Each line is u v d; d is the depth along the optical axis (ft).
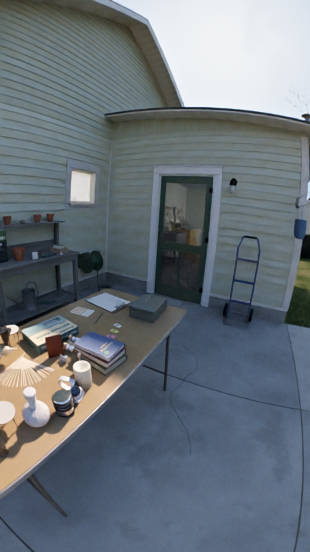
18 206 7.527
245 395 5.156
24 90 5.980
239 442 3.676
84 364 2.507
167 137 10.278
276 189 8.486
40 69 6.156
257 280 9.724
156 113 9.594
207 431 4.068
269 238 9.088
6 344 2.537
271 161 8.309
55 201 9.246
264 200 8.868
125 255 12.927
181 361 6.730
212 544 1.478
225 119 8.712
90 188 11.562
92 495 2.380
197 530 1.794
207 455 3.425
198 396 5.213
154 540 1.624
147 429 4.113
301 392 4.943
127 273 13.121
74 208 10.506
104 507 2.180
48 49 5.930
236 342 7.891
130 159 11.524
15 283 7.974
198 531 1.772
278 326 9.111
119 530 1.767
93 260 11.095
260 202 8.964
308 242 29.922
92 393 2.386
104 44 8.572
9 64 4.823
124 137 11.460
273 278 9.327
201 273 11.023
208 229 10.413
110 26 8.235
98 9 6.385
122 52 10.105
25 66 5.466
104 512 2.079
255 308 9.944
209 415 4.549
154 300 4.820
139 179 11.556
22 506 1.714
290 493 2.135
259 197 8.924
